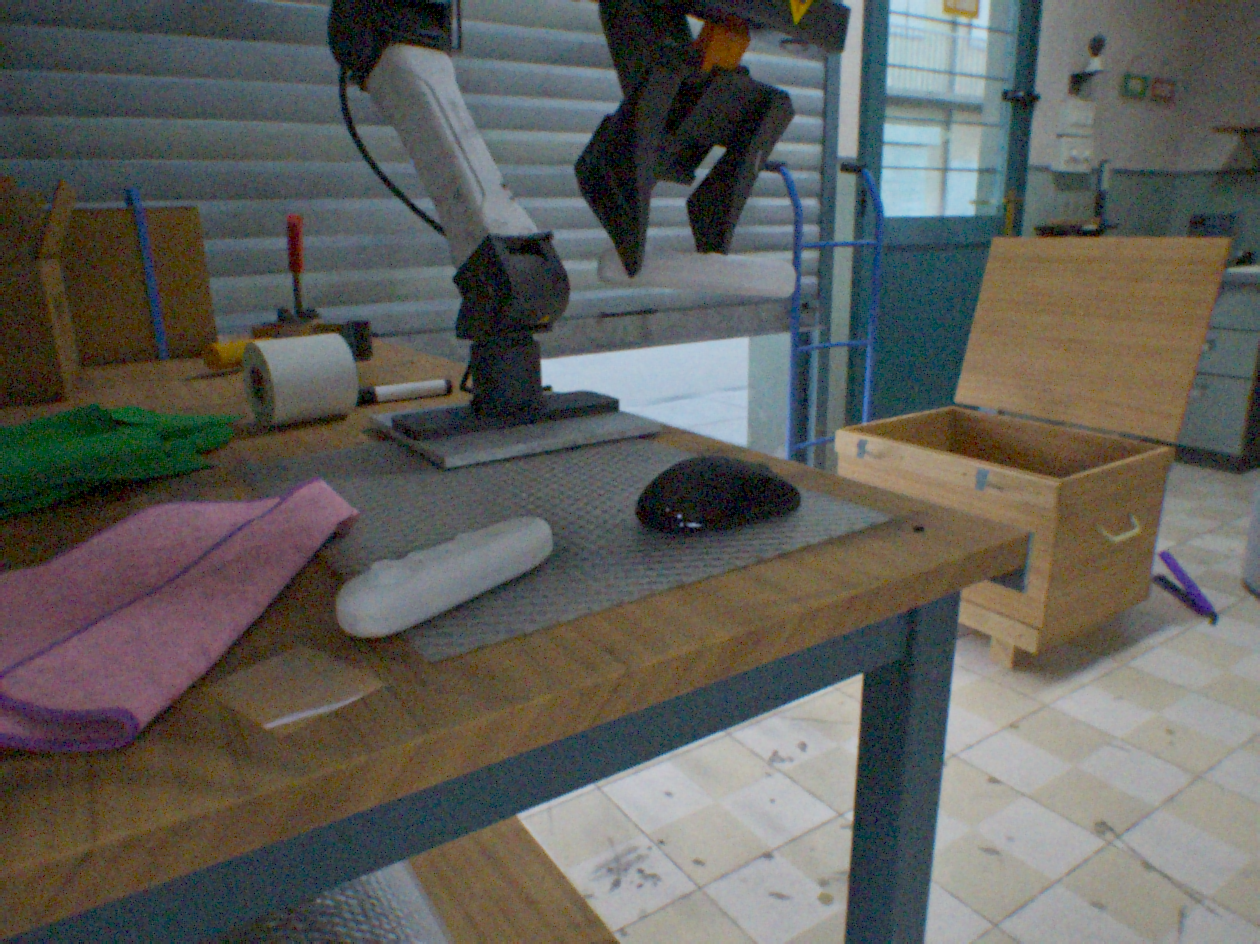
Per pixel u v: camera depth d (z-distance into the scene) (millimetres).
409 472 655
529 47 1997
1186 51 3663
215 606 393
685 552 480
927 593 456
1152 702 1781
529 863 1068
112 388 1075
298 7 1728
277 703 333
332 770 293
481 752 325
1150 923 1216
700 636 381
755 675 435
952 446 2493
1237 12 3521
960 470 1937
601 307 2264
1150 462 1941
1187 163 3794
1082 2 3204
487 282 691
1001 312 2376
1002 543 485
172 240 1293
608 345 2300
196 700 337
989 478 1876
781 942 1209
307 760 297
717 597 421
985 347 2411
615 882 1331
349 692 340
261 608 403
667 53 503
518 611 411
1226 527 2775
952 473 1957
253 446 751
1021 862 1346
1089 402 2158
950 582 466
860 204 2825
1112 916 1232
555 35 2030
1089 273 2176
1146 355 2049
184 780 287
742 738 1701
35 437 745
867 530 507
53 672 333
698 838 1424
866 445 2163
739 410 4738
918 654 500
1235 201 3662
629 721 395
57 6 1508
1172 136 3751
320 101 1783
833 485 596
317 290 1868
